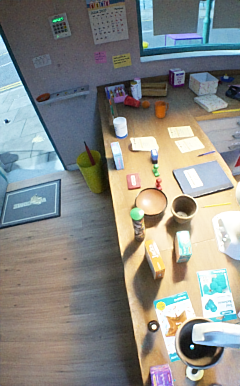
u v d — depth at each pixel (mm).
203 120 1316
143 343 585
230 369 493
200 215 843
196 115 1276
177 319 616
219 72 1599
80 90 1538
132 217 643
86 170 1807
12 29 1104
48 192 2226
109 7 1105
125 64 1475
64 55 1349
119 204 928
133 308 660
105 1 1069
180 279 699
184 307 636
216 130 1408
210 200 881
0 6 958
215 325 292
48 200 2157
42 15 1081
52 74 1453
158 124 1255
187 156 1058
